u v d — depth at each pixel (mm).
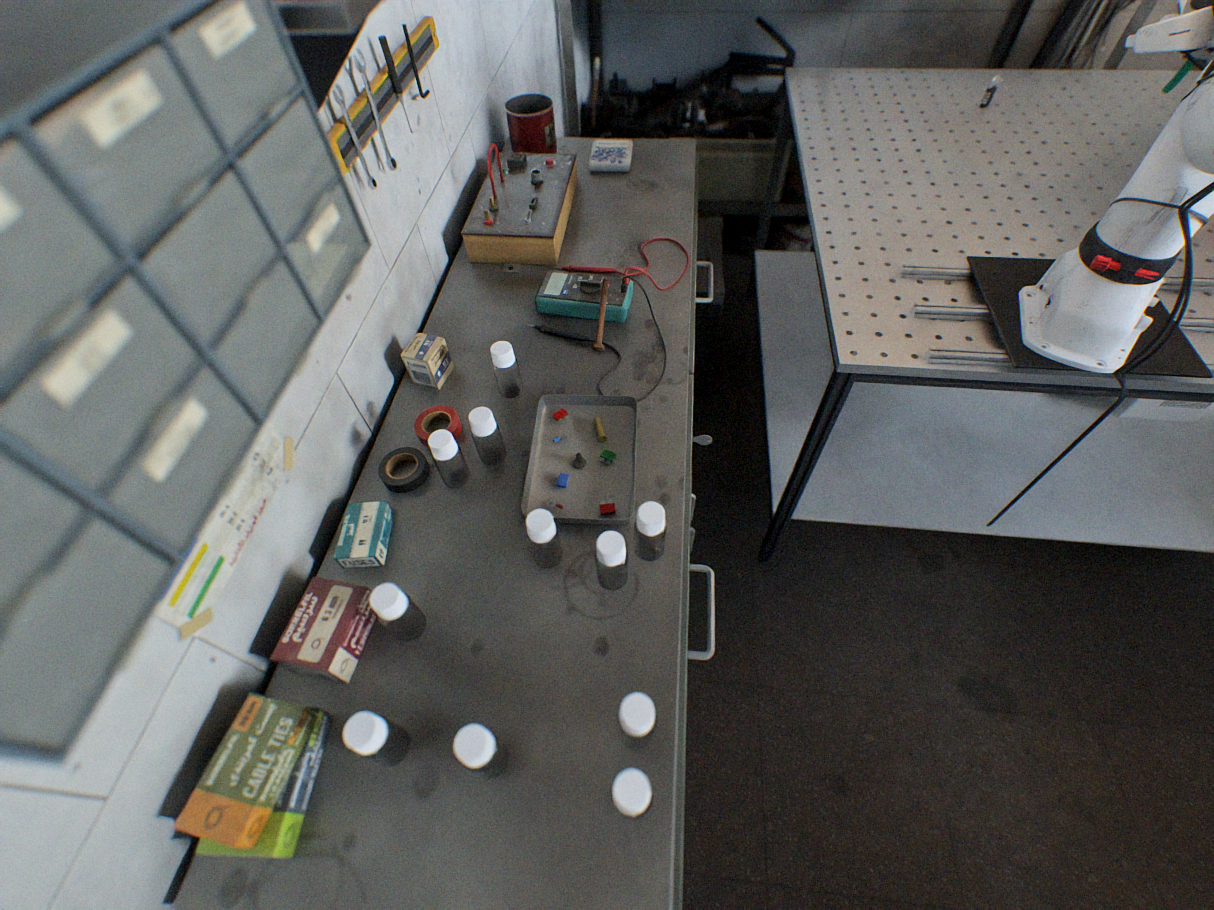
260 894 497
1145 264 838
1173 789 1274
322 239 415
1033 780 1293
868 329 1010
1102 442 1563
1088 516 1431
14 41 264
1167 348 922
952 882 1190
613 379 848
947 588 1567
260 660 606
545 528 606
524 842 512
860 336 1000
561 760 550
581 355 880
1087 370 899
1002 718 1370
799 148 1414
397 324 864
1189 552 1605
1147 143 1357
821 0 2252
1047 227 1172
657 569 665
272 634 623
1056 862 1204
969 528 1422
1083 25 2173
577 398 806
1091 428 925
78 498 255
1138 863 1198
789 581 1594
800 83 1618
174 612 490
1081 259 895
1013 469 1521
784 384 1729
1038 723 1361
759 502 1749
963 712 1381
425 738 566
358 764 554
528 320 933
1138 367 899
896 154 1366
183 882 504
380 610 559
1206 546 1372
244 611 577
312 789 543
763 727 1376
